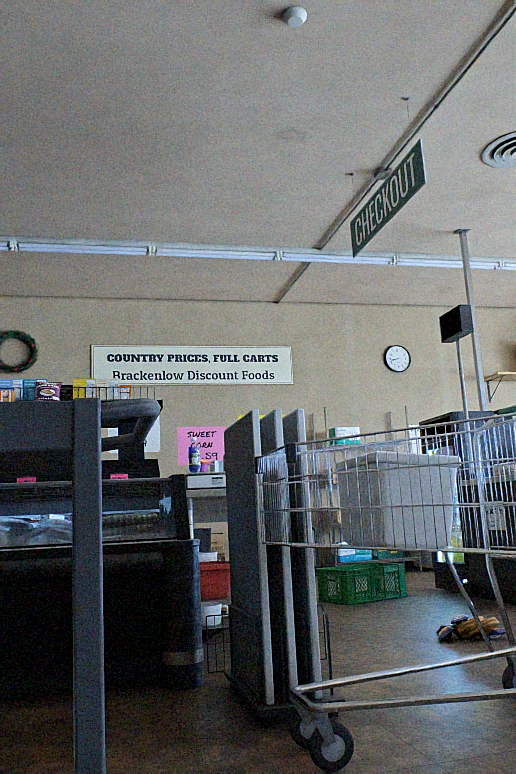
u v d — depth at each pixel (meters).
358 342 8.236
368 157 4.896
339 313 8.254
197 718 2.343
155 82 3.924
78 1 3.272
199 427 7.569
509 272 7.495
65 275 6.866
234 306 7.953
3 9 3.292
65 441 0.939
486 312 8.750
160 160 4.782
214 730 2.198
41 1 3.257
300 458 2.438
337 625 4.145
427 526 1.924
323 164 4.962
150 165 4.842
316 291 7.793
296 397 7.909
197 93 4.049
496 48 3.779
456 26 3.588
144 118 4.271
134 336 7.603
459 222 6.103
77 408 0.948
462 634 3.548
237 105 4.190
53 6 3.294
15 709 2.574
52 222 5.656
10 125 4.257
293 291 7.750
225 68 3.835
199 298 7.814
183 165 4.868
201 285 7.385
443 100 4.212
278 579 2.406
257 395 7.803
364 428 8.032
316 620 2.334
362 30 3.585
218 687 2.766
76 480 0.929
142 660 2.871
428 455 1.901
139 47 3.623
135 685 2.845
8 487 2.966
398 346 8.328
